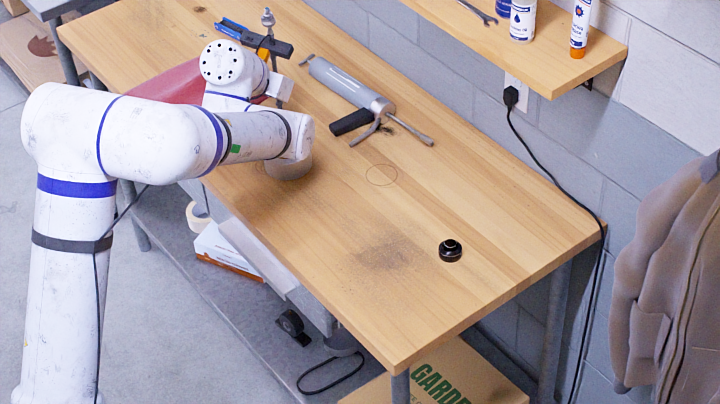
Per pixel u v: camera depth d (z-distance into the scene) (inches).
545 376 104.37
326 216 92.14
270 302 120.37
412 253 88.38
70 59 125.17
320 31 112.12
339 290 85.94
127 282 135.54
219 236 124.46
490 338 117.46
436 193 93.37
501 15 80.79
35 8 118.77
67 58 124.79
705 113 74.34
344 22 111.22
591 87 82.89
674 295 80.50
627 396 99.86
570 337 103.36
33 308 68.88
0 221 145.08
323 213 92.43
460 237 89.37
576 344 103.05
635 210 85.84
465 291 85.05
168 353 126.87
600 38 78.34
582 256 95.15
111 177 68.08
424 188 93.92
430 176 94.99
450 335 83.07
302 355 114.68
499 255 87.63
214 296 121.53
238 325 118.23
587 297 97.59
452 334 83.19
